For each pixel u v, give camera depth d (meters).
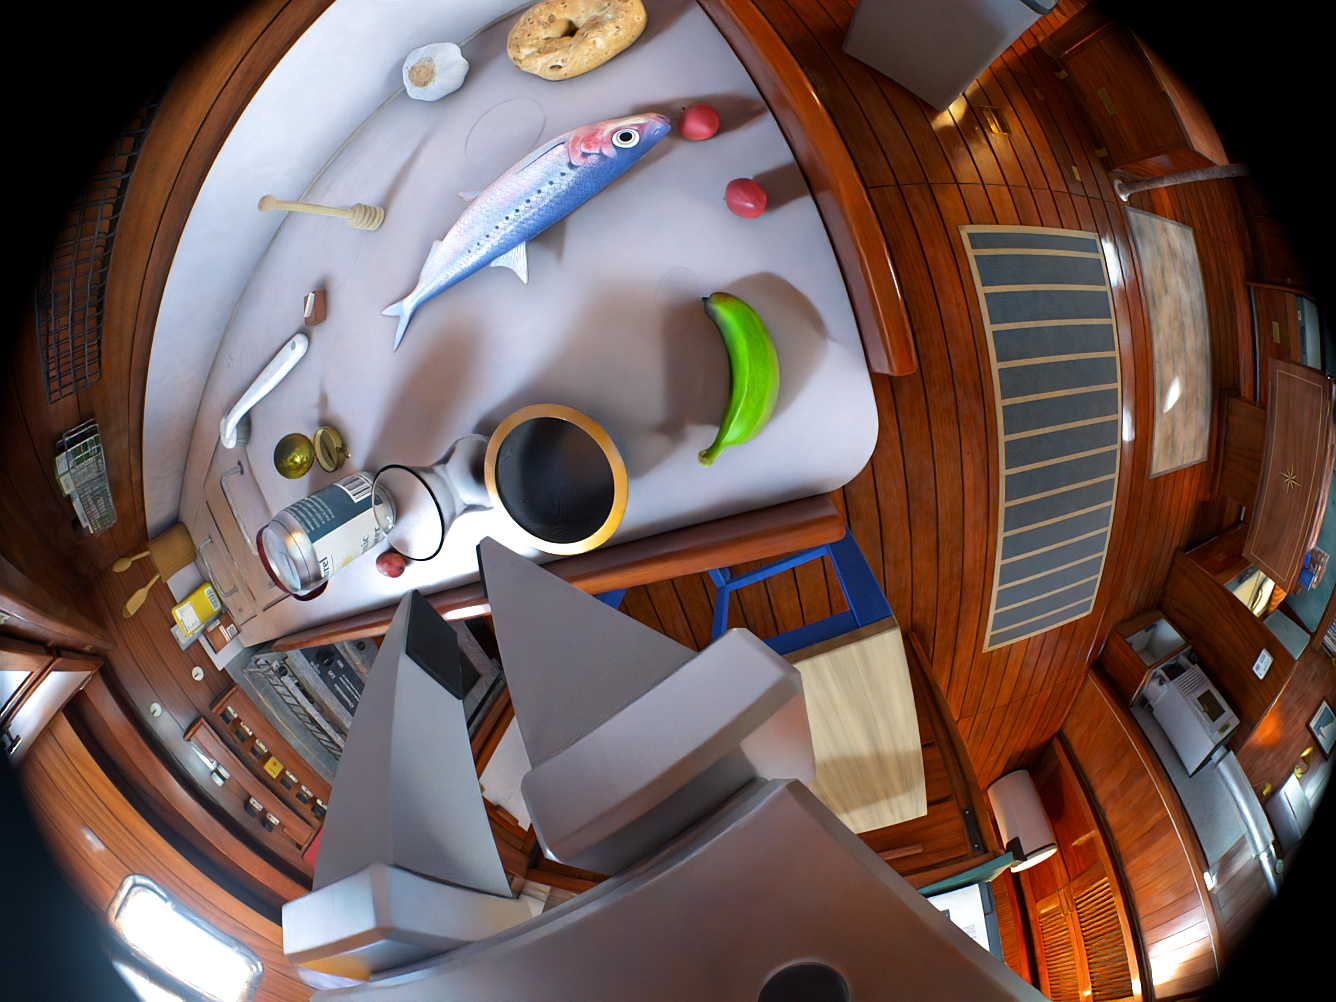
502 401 0.234
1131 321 0.549
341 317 0.212
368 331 0.217
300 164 0.109
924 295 0.797
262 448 0.295
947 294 0.775
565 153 0.124
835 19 0.317
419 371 0.230
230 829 0.387
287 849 0.560
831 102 0.537
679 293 0.188
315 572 0.205
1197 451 0.598
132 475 0.215
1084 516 0.948
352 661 0.703
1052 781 1.451
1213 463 0.563
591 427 0.176
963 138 0.480
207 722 0.489
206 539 0.433
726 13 0.066
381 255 0.185
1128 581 0.995
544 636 0.060
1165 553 0.866
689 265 0.179
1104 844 0.759
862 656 0.267
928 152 0.552
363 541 0.252
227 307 0.190
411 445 0.261
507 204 0.145
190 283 0.110
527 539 0.213
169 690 0.393
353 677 0.693
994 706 1.461
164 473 0.305
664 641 0.050
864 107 0.521
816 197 0.144
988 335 0.792
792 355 0.195
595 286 0.192
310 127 0.080
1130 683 0.935
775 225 0.159
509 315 0.205
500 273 0.192
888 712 0.293
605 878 0.885
